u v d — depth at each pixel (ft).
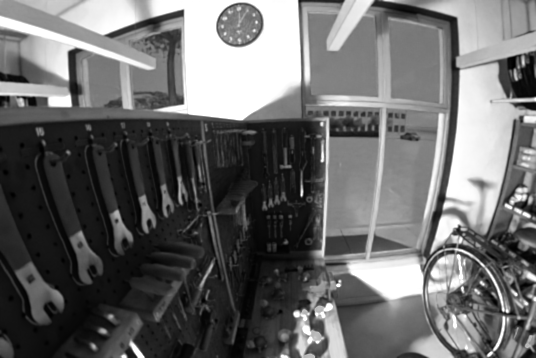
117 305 0.828
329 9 4.257
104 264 0.796
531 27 3.272
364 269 6.253
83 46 2.108
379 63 4.663
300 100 4.772
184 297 1.560
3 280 0.323
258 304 4.028
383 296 6.712
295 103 4.800
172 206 1.451
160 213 1.348
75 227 0.622
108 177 0.825
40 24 1.273
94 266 0.732
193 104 4.845
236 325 2.600
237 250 3.337
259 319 3.638
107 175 0.818
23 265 0.383
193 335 1.595
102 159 0.784
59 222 0.577
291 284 4.614
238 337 2.783
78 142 0.672
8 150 0.372
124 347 0.584
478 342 4.119
